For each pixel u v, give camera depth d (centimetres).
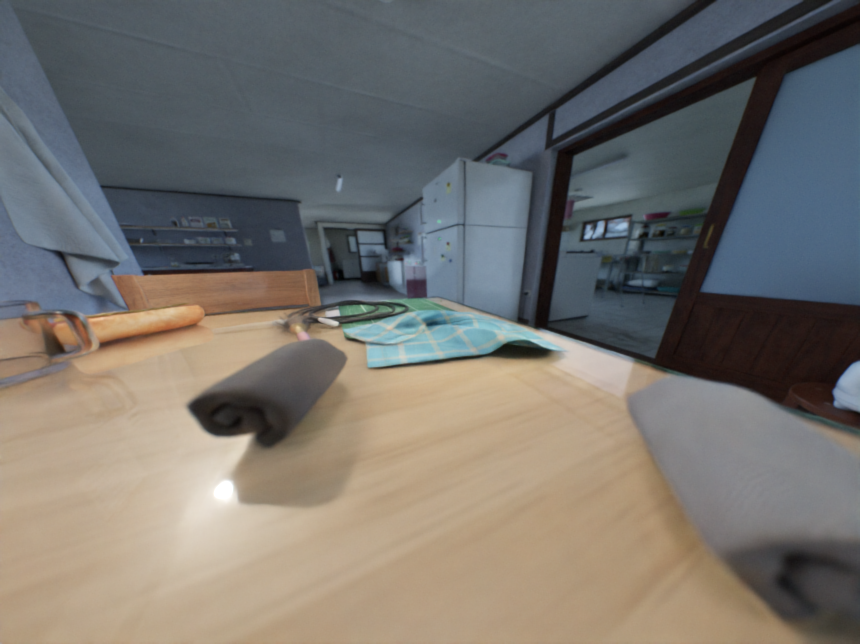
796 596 6.6
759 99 99.3
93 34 111.5
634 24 110.4
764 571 6.5
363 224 682.5
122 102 158.5
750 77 104.7
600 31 113.6
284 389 13.3
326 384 16.5
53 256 85.2
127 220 347.5
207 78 139.0
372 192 375.0
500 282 215.9
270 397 12.4
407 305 54.9
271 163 259.7
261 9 101.5
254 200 396.6
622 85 132.1
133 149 223.6
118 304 99.4
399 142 217.6
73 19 104.6
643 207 436.3
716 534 7.0
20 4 98.3
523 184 192.4
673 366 141.6
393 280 519.3
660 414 11.3
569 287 239.0
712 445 8.7
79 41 114.9
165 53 122.1
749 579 6.9
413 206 462.7
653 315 273.4
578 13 105.1
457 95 156.4
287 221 423.8
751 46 93.1
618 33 114.8
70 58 124.2
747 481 7.2
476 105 166.9
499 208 190.8
